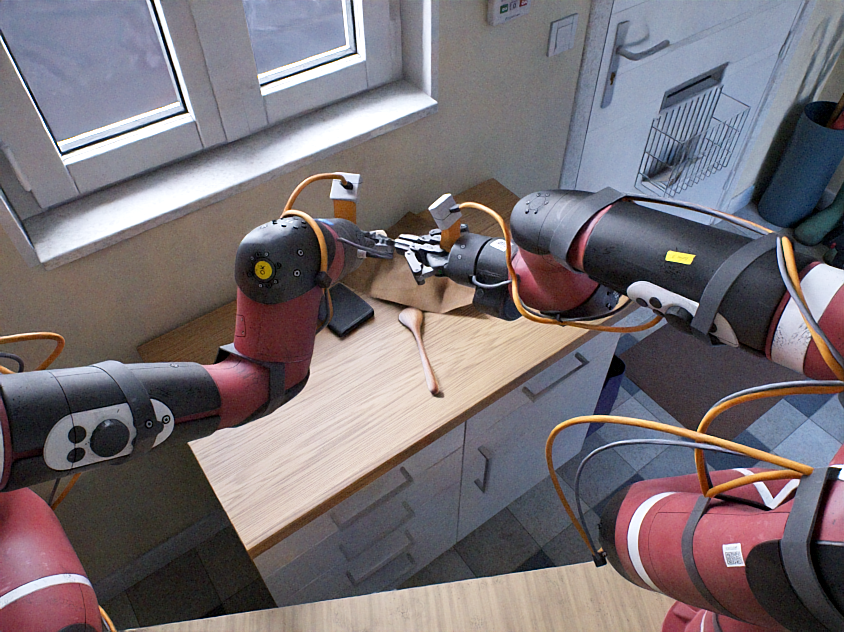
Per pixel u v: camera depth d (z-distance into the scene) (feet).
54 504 2.769
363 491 3.925
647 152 6.715
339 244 2.448
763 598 1.502
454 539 5.572
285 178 4.181
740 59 6.782
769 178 9.312
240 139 4.169
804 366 1.660
